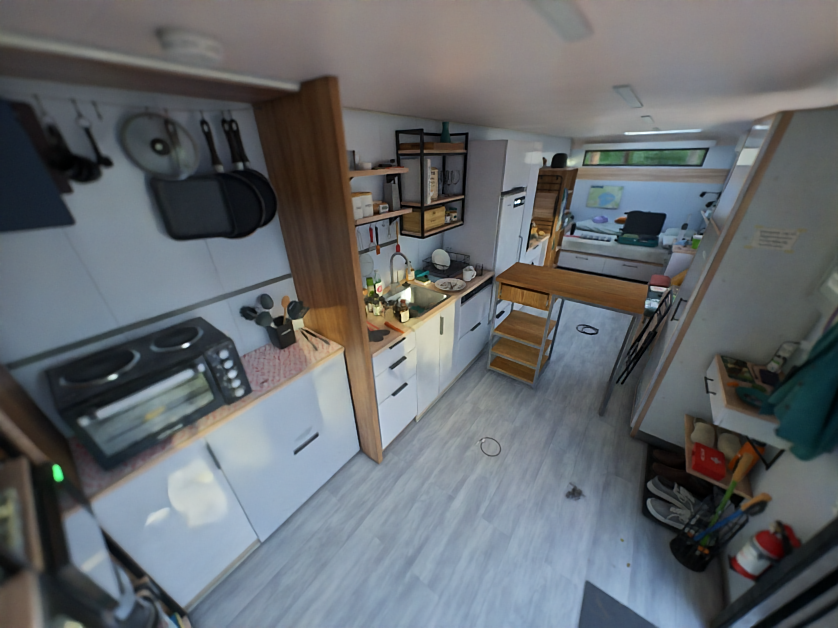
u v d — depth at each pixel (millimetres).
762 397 1378
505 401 2557
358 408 1907
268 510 1609
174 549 1250
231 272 1486
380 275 2379
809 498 1135
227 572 1522
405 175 2213
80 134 992
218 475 1317
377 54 830
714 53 874
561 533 1664
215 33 672
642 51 845
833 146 1218
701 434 1713
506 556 1573
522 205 2861
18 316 995
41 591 558
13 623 497
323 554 1594
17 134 841
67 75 855
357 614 1383
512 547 1609
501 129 3308
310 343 1740
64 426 1158
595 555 1571
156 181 1154
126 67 791
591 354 3131
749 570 1215
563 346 3269
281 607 1409
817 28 705
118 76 875
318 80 1064
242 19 606
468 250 2837
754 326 1575
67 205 1012
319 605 1413
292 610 1399
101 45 730
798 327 1479
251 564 1560
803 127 1244
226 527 1425
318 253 1494
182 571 1307
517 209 2785
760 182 1372
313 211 1383
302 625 1354
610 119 2614
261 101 1301
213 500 1331
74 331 1108
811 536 1072
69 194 963
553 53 848
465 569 1527
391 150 2105
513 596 1431
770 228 1408
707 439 1687
